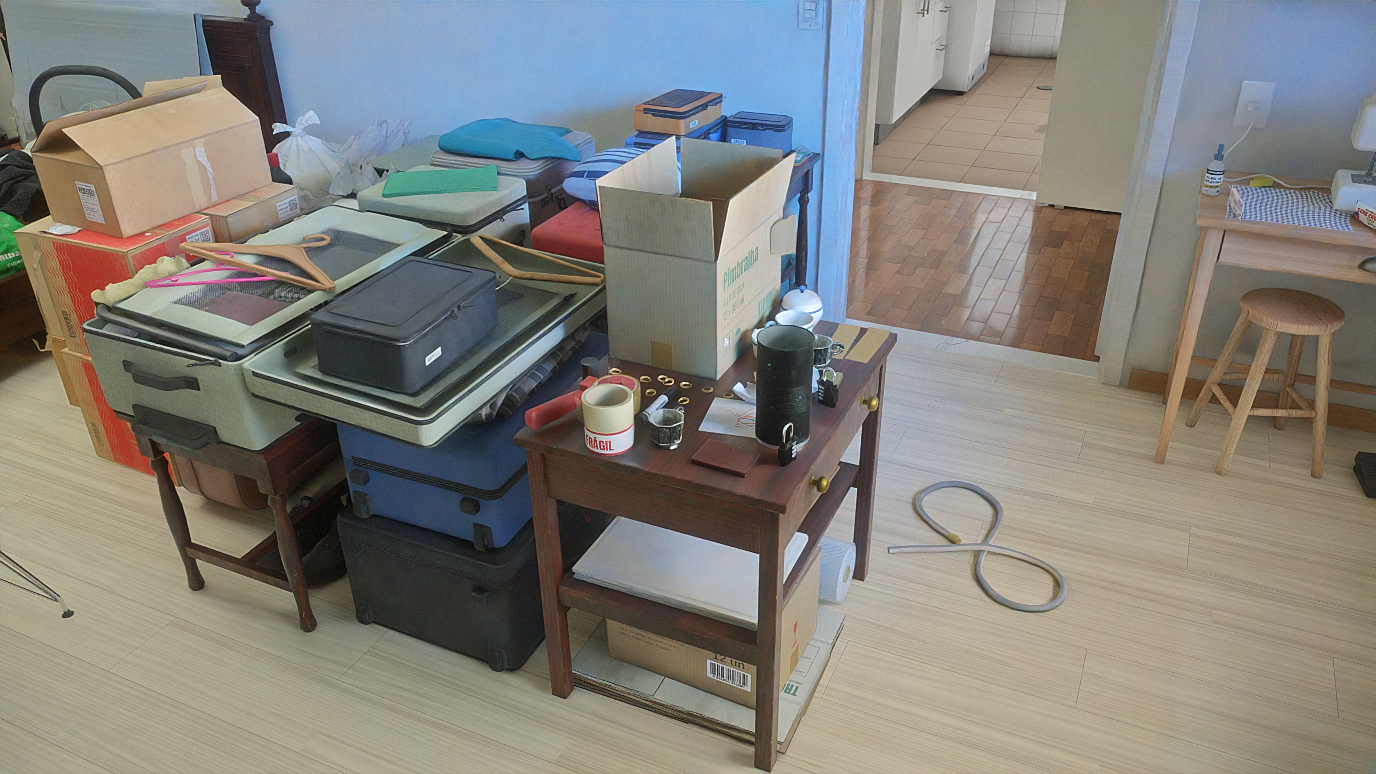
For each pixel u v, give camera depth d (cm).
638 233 202.4
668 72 358.0
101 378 225.6
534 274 243.2
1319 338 277.9
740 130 338.5
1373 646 233.9
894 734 214.7
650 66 359.8
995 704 221.2
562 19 366.3
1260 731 213.5
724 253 199.6
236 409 210.0
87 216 275.9
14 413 336.7
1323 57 275.3
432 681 230.2
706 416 198.2
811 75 336.9
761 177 202.9
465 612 228.7
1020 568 259.8
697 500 183.6
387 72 409.5
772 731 201.3
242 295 225.4
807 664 226.8
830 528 275.5
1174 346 325.8
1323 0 269.8
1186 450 304.7
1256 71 283.3
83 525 283.1
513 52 380.8
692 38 348.7
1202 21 283.5
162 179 278.6
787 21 332.3
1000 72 720.6
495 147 296.8
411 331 199.2
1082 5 442.4
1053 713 218.7
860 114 508.8
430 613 234.3
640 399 199.3
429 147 394.6
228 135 293.4
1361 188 258.1
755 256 215.5
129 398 225.1
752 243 212.5
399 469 220.5
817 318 226.3
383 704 224.6
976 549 263.2
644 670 226.4
